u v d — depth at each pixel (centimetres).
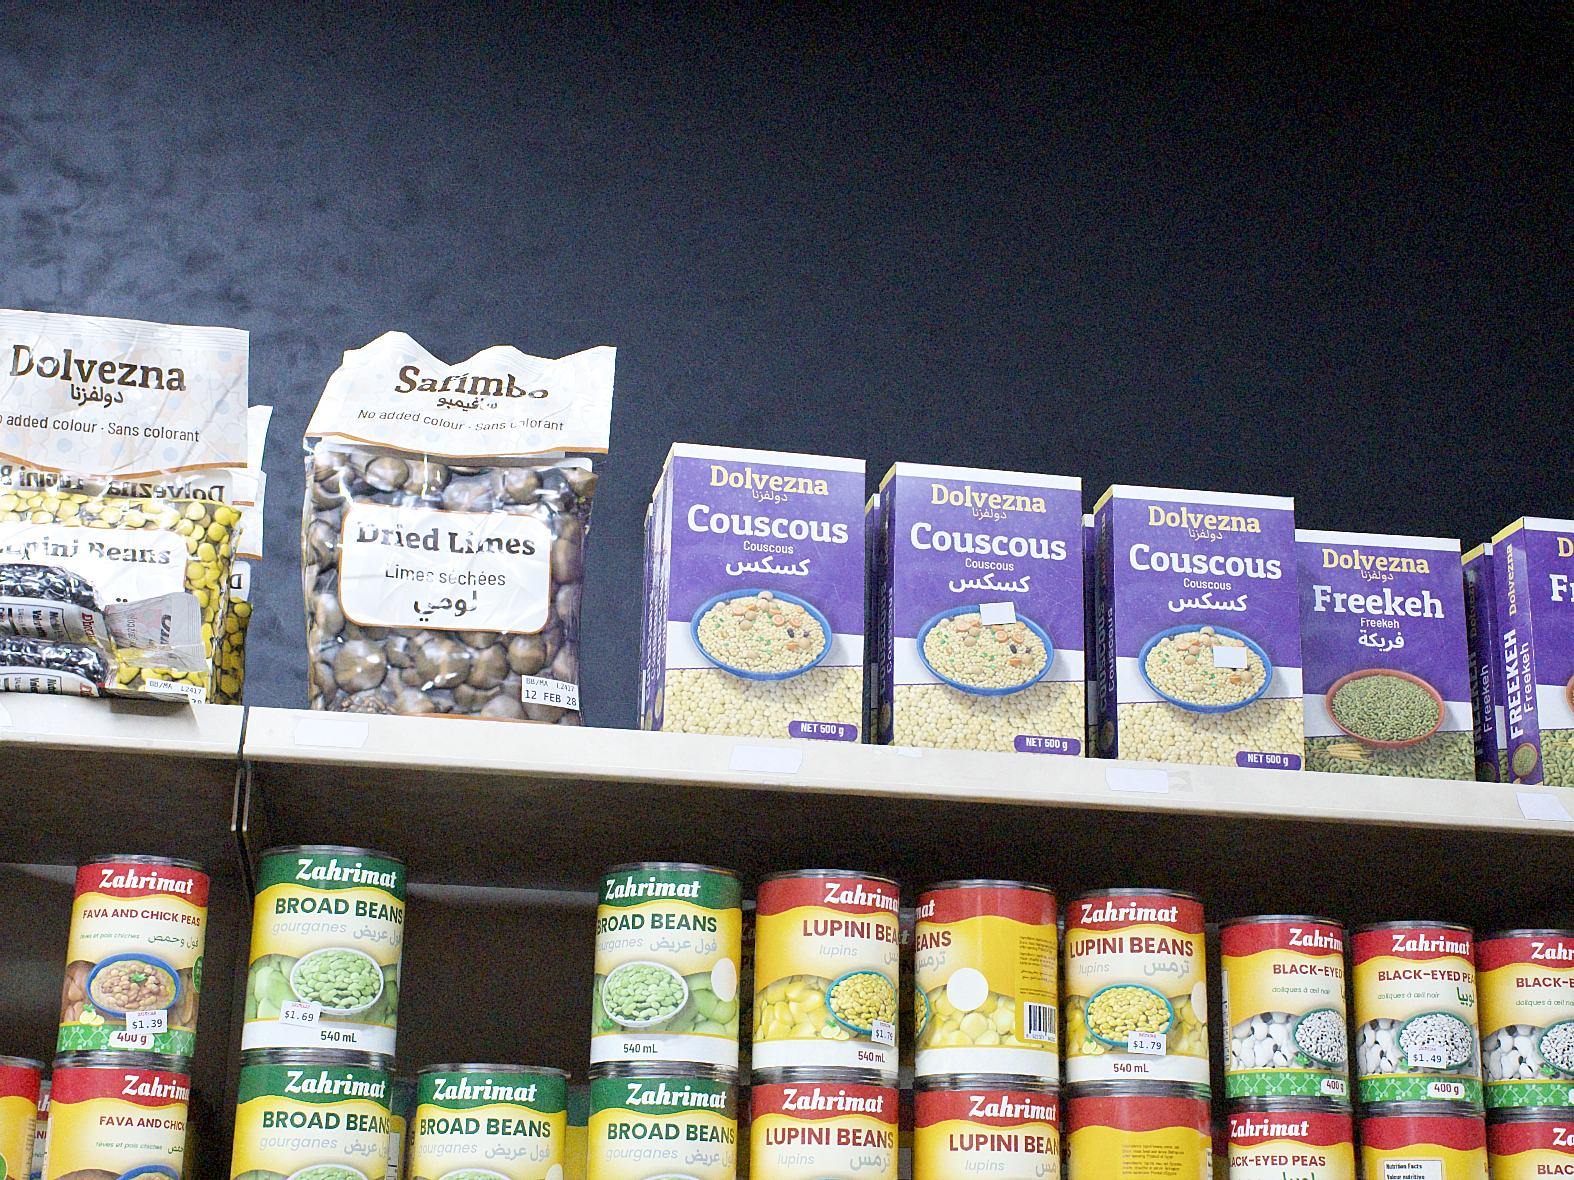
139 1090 122.0
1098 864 156.7
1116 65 268.1
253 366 239.5
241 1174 124.0
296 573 234.0
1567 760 142.6
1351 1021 181.1
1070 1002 136.5
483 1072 126.3
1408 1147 133.8
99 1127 120.9
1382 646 148.7
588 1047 170.3
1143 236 262.2
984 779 133.0
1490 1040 139.6
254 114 247.6
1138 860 155.0
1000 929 133.1
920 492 139.5
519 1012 170.1
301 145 247.5
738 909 132.9
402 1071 167.5
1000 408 252.9
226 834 153.1
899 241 256.7
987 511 140.0
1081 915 136.8
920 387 252.0
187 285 240.8
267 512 235.3
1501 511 260.1
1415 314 265.5
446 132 250.9
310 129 248.2
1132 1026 133.2
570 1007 170.9
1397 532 257.0
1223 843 148.6
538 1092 127.1
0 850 160.8
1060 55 267.2
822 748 132.6
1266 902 170.2
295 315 241.9
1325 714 146.9
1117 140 265.3
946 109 262.5
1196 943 136.1
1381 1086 135.8
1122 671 139.4
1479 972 141.4
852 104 260.6
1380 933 138.1
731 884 132.4
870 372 251.5
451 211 248.3
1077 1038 135.2
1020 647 137.8
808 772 131.2
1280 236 265.4
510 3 256.8
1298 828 143.3
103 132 244.0
